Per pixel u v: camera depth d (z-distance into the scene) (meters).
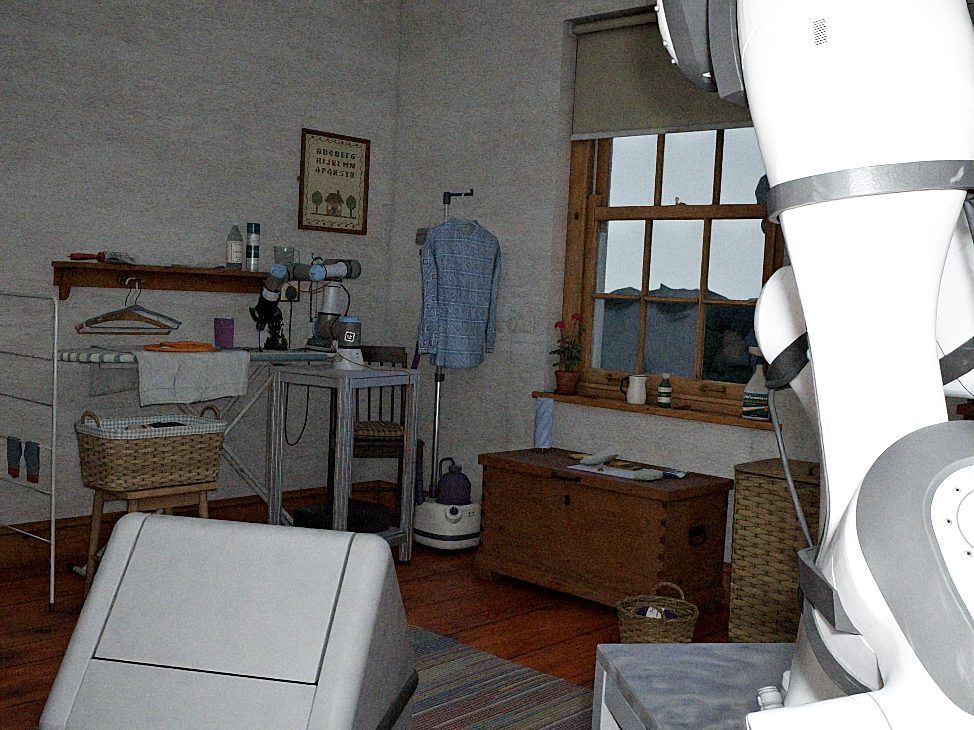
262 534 1.244
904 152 0.467
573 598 3.991
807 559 0.499
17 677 2.914
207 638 1.168
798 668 0.892
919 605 0.365
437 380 4.669
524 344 4.665
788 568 3.382
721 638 3.595
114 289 4.218
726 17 0.550
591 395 4.413
